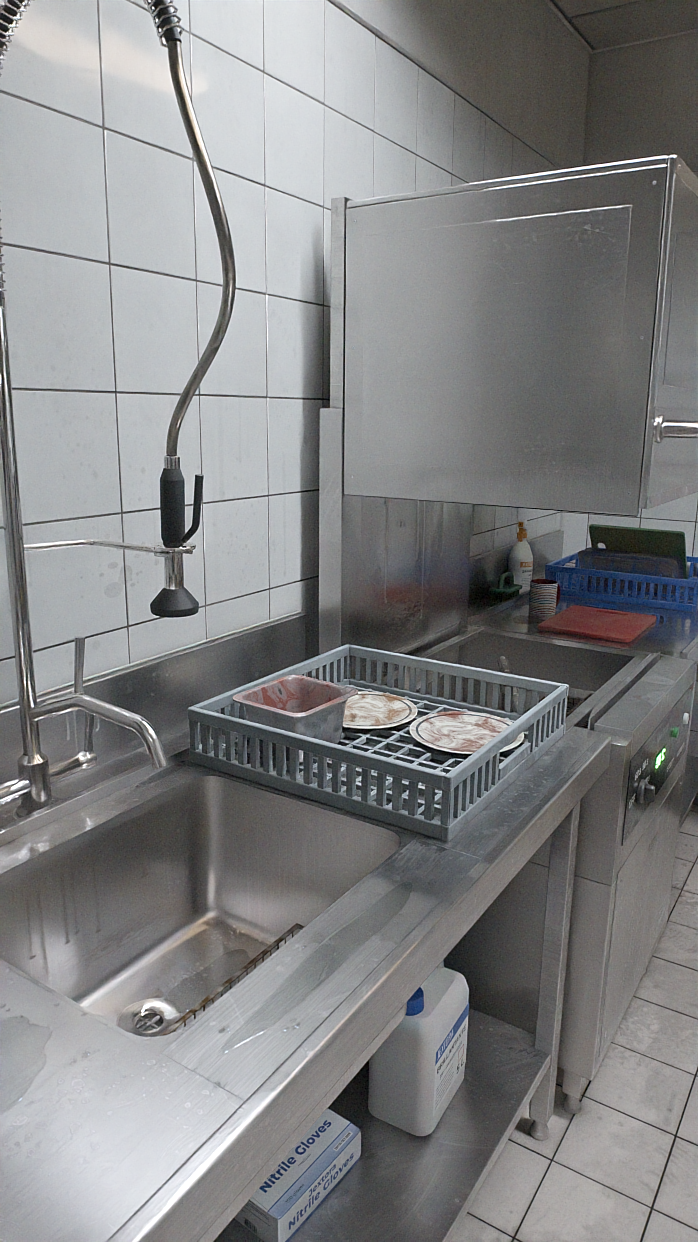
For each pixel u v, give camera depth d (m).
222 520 1.639
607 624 2.377
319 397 1.854
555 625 2.359
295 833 1.318
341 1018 0.812
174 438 1.105
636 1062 1.940
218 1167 0.659
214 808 1.401
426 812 1.191
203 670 1.615
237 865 1.405
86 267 1.292
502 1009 1.802
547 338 1.475
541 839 1.262
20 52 1.149
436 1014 1.450
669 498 1.578
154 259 1.404
